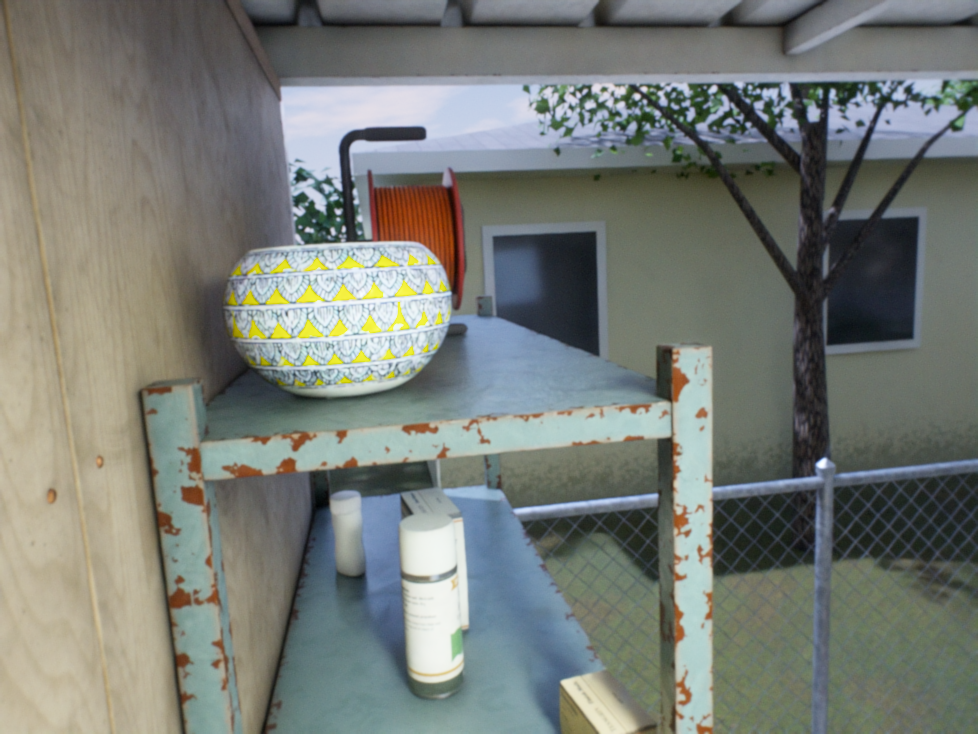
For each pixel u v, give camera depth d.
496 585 1.067
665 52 1.539
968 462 2.057
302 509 1.283
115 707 0.389
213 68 0.787
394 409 0.543
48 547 0.327
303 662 0.884
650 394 0.550
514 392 0.588
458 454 0.500
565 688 0.697
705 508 0.535
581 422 0.512
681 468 0.527
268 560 0.896
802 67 1.596
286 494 1.097
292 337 0.537
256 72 1.122
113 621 0.395
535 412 0.507
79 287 0.383
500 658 0.870
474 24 1.469
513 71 1.491
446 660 0.791
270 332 0.541
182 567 0.476
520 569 1.118
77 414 0.368
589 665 0.846
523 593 1.037
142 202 0.501
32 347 0.326
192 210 0.643
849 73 1.625
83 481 0.369
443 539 0.774
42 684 0.312
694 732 0.563
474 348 0.903
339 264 0.536
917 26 1.644
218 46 0.826
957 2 1.497
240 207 0.888
